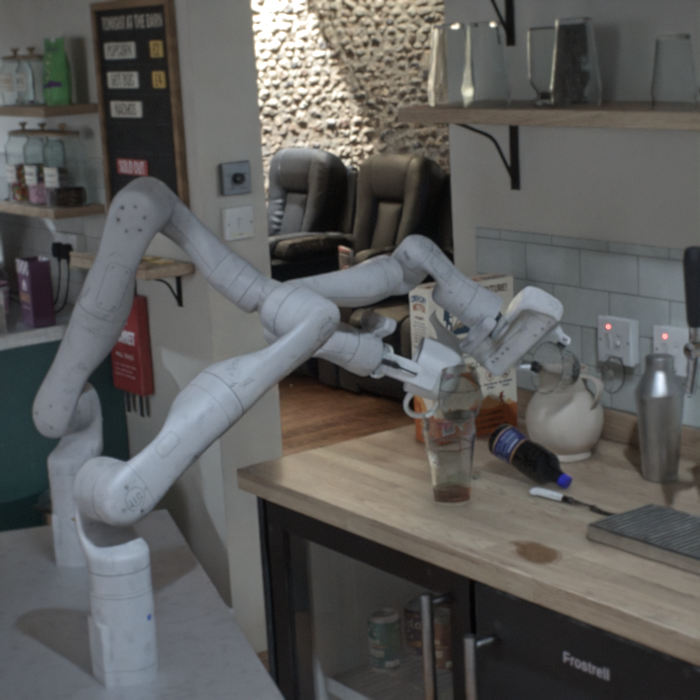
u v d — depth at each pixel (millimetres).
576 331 2960
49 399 2694
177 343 4261
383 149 9582
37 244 4875
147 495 2205
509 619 2360
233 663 2309
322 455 2931
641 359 2833
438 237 7775
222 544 4248
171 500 4448
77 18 4416
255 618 4316
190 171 4047
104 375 4523
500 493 2637
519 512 2530
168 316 4277
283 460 2912
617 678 2186
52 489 2760
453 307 2658
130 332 4389
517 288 3076
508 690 2392
